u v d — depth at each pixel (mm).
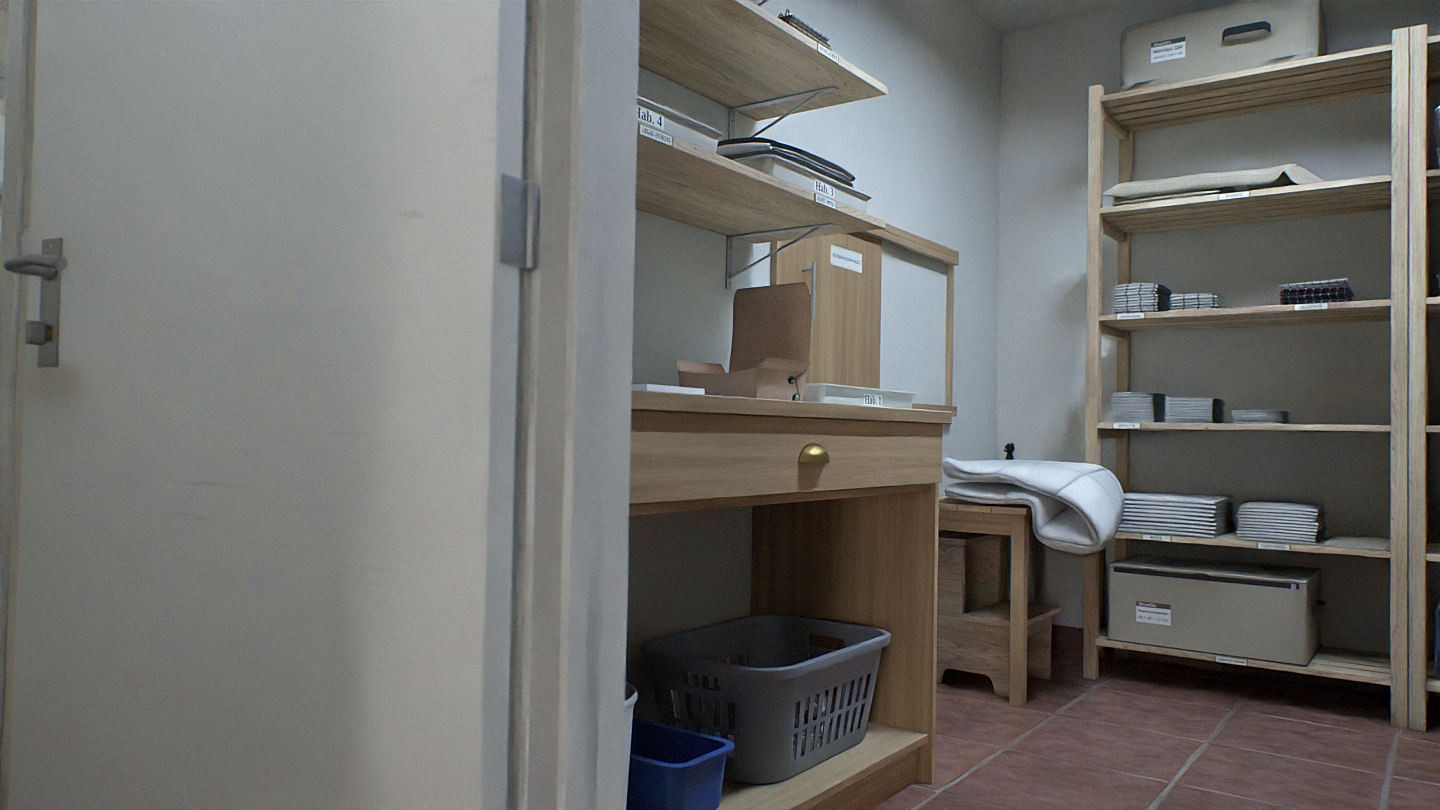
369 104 1087
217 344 1196
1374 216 3445
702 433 1648
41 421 1367
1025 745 2737
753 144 2167
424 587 1027
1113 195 3652
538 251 1057
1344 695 3355
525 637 1050
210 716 1180
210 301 1205
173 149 1248
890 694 2483
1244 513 3281
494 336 999
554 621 1074
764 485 1796
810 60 2307
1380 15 3454
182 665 1208
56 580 1339
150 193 1267
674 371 2477
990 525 3233
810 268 2902
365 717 1061
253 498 1157
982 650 3299
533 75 1060
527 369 1053
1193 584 3335
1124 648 3452
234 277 1185
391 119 1070
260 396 1156
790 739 2061
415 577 1033
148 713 1236
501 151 1007
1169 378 3816
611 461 1147
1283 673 3555
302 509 1117
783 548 2682
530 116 1057
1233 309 3285
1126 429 3813
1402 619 2988
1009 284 4198
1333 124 3525
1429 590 3322
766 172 2112
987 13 4042
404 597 1040
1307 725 2990
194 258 1222
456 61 1029
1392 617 3003
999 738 2796
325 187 1116
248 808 1143
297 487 1122
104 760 1275
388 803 1041
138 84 1286
